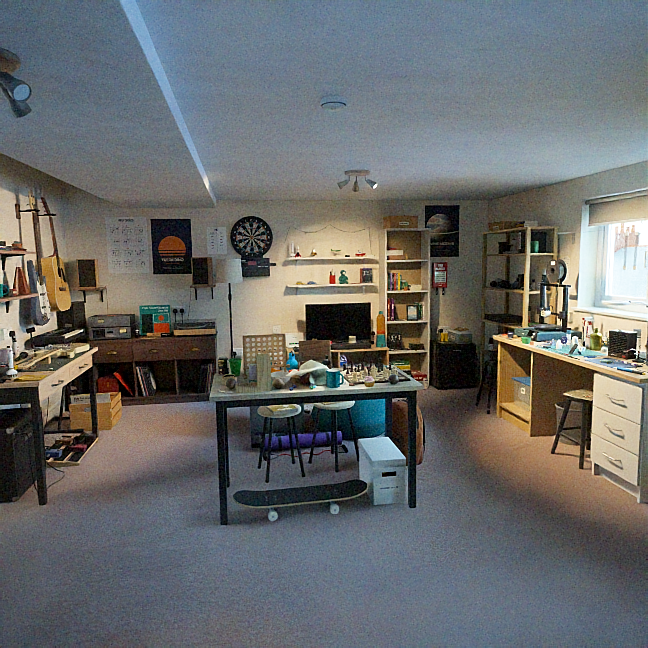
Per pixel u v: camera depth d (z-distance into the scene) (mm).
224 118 2491
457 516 3024
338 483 3263
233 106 2301
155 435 4524
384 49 1704
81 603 2312
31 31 1332
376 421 4269
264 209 5837
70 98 1871
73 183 3840
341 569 2525
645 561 2560
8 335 4047
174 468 3792
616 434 3301
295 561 2598
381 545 2729
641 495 3156
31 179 4711
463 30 1574
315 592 2355
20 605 2307
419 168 3960
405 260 5866
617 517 2990
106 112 2048
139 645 2052
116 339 5378
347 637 2073
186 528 2939
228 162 3595
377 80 1997
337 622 2159
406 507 3140
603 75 1993
